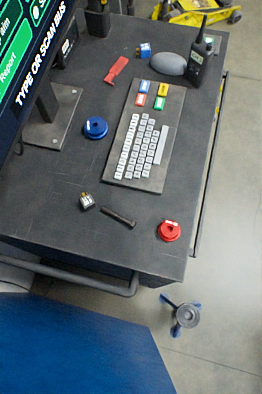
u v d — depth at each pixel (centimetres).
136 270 61.4
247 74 210.6
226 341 152.0
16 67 46.8
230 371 147.3
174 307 145.2
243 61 214.8
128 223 63.2
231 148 190.5
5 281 122.8
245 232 171.2
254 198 178.2
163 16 209.2
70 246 63.4
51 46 56.7
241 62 214.5
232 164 186.5
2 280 120.4
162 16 210.6
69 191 67.8
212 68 78.7
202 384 145.7
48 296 162.8
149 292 161.6
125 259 62.0
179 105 73.0
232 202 177.8
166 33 83.6
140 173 66.2
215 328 154.2
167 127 70.0
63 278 67.1
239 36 223.2
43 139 71.5
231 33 224.5
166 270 60.9
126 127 71.4
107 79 77.6
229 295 159.6
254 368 147.3
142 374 55.4
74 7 63.0
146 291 161.9
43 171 69.8
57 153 71.4
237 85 207.6
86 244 63.4
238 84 207.8
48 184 68.6
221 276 163.2
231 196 179.2
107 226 64.6
